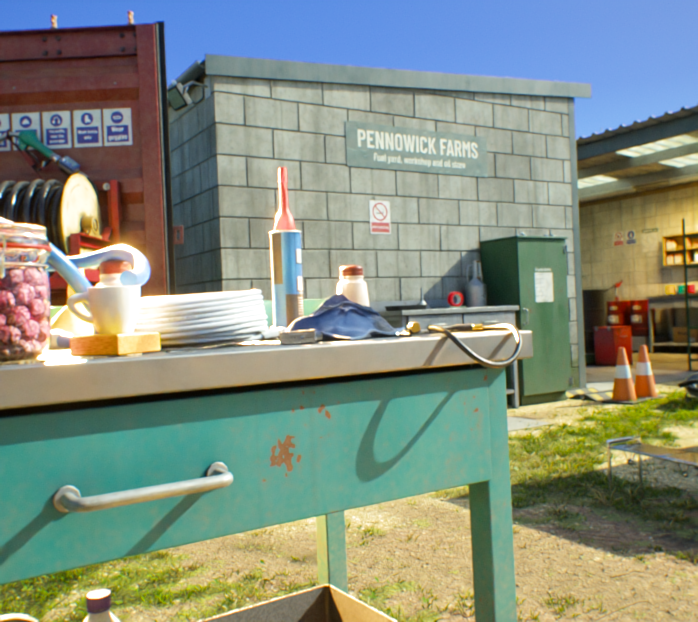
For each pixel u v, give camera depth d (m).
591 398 6.306
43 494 0.630
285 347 0.744
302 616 1.214
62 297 3.856
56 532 0.635
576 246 7.158
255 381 0.723
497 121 6.642
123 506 0.666
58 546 0.636
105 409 0.659
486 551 0.929
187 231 5.770
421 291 5.964
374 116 5.921
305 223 5.556
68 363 0.631
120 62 3.920
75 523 0.643
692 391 5.583
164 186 3.896
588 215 13.341
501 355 0.899
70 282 0.742
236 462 0.725
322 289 5.621
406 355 0.822
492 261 6.337
